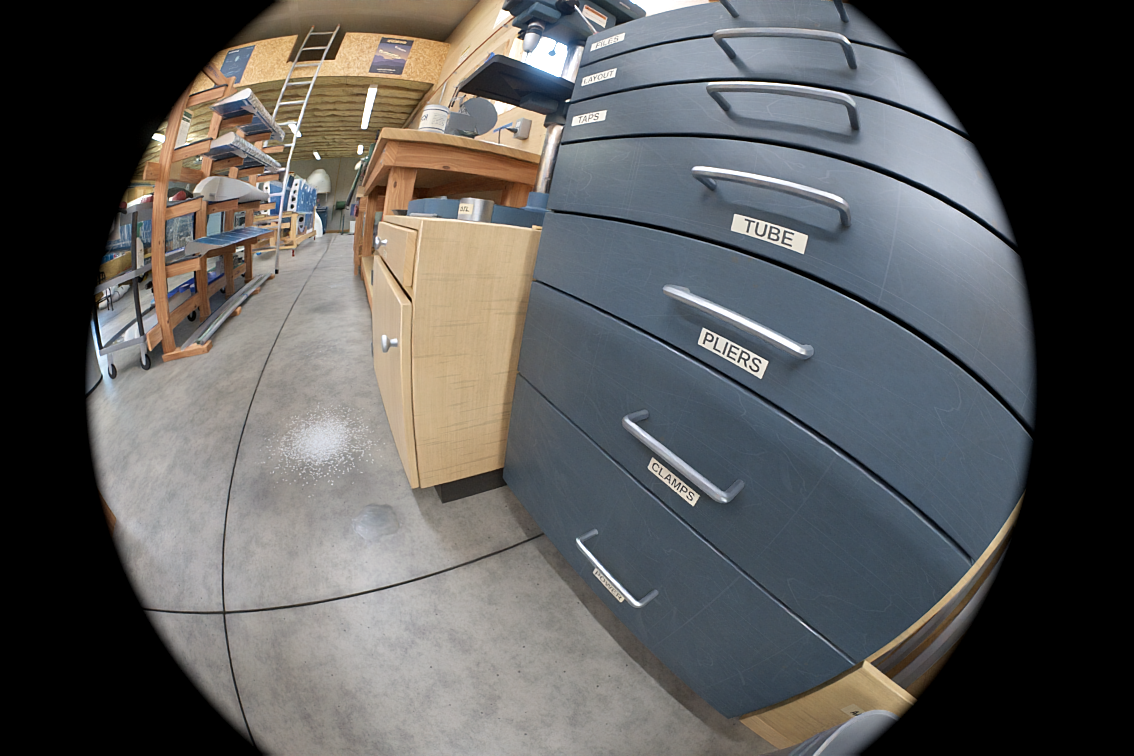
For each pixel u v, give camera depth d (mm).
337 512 559
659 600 342
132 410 353
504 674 366
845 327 166
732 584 257
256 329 1194
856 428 165
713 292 257
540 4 366
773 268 207
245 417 674
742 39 139
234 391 747
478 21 1628
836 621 154
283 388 866
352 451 738
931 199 77
